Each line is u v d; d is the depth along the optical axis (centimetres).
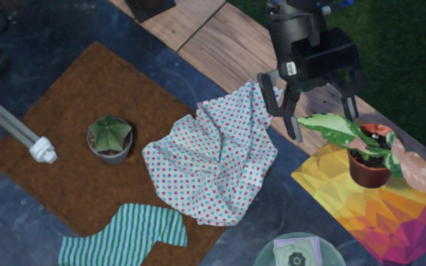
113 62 141.2
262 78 104.3
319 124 106.4
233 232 130.0
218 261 128.1
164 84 140.1
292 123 106.6
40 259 127.7
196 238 129.0
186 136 133.1
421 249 129.3
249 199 130.4
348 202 132.1
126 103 138.0
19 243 128.6
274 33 103.6
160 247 128.3
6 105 138.0
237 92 138.6
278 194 132.6
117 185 132.2
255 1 253.7
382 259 128.5
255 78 140.9
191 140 133.2
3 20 144.6
